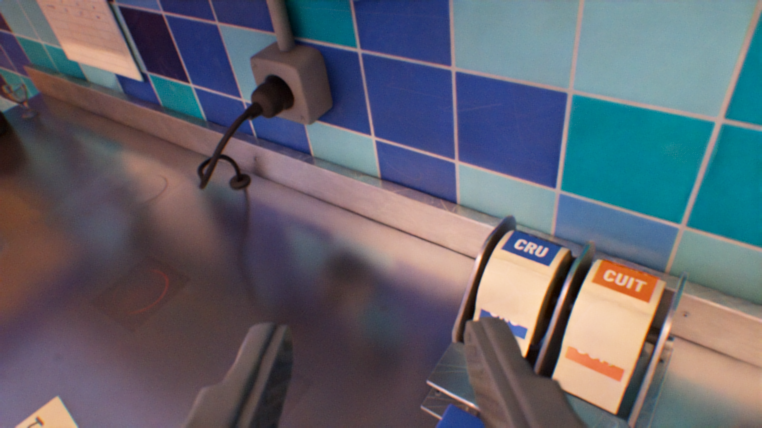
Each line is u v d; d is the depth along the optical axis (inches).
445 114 21.04
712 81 14.71
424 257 24.80
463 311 18.02
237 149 30.67
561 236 21.48
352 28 21.07
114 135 36.95
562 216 20.80
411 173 24.40
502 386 4.56
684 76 15.05
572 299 17.74
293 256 25.98
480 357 5.22
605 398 16.02
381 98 22.54
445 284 23.47
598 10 15.29
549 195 20.53
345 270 24.86
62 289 26.43
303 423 19.58
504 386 4.56
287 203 29.02
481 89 19.32
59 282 26.82
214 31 26.36
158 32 29.34
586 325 15.98
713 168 16.19
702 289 18.77
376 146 24.65
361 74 22.34
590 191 19.32
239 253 26.64
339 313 23.07
